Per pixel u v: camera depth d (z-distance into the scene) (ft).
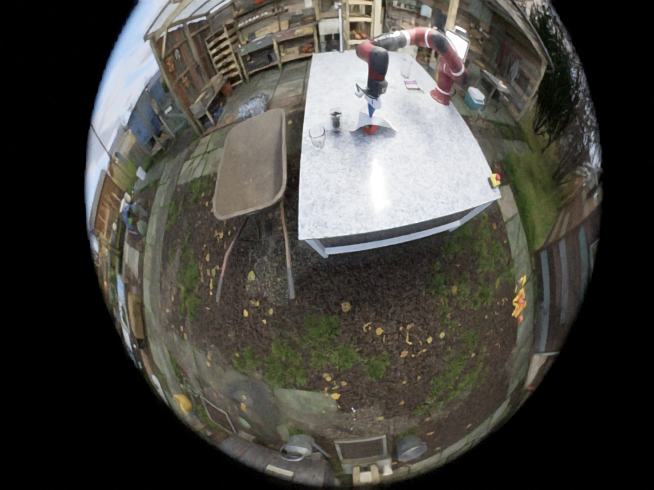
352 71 4.154
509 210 4.239
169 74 3.279
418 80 4.019
